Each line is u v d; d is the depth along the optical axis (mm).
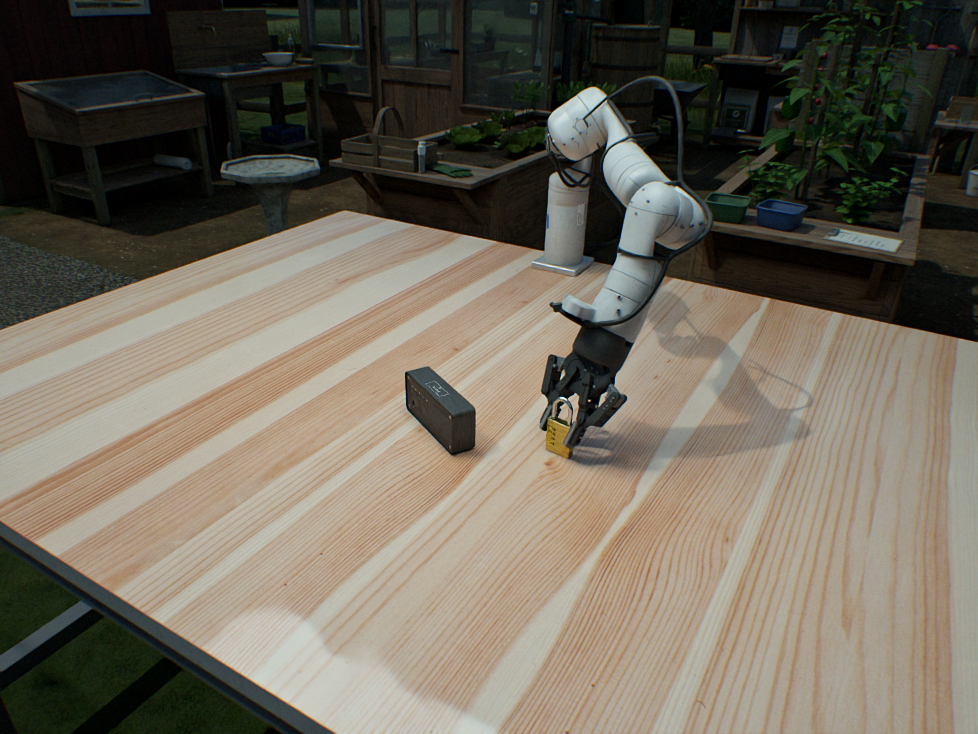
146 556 835
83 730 1612
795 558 856
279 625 750
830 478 1000
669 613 777
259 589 794
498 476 988
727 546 873
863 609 786
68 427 1070
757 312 1514
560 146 1174
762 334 1417
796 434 1098
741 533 894
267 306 1485
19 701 1672
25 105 4774
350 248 1819
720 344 1373
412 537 876
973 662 725
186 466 992
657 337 1394
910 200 3034
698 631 756
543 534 886
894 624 768
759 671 712
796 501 953
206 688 1720
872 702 682
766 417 1140
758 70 7166
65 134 4674
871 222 2904
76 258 4329
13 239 4622
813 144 2921
